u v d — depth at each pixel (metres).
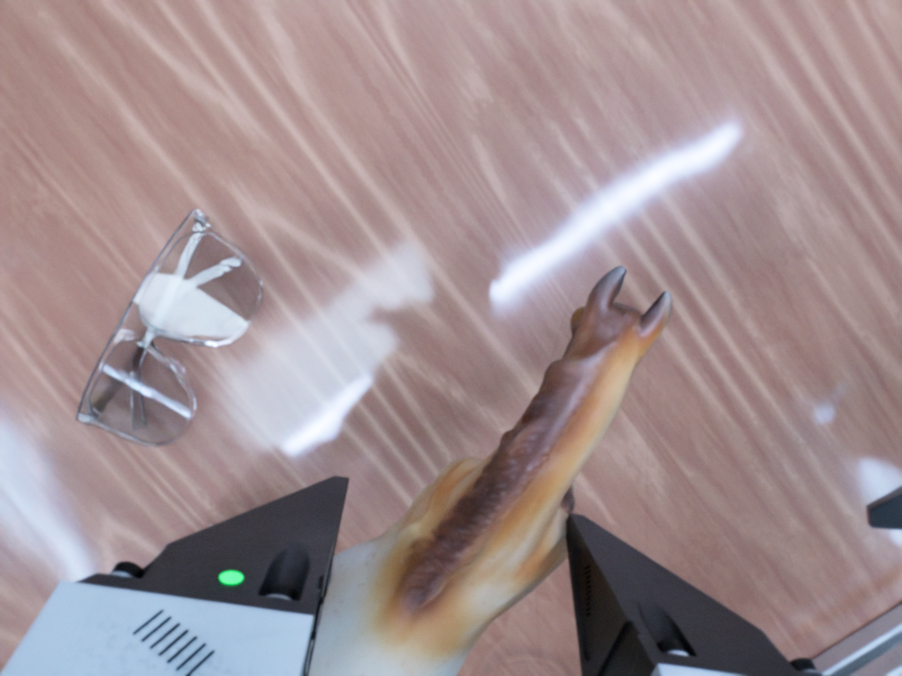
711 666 0.121
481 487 0.146
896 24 0.357
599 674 0.142
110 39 0.364
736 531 0.403
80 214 0.378
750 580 0.407
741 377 0.388
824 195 0.372
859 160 0.368
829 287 0.379
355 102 0.367
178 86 0.367
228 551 0.128
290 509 0.150
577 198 0.373
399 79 0.365
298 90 0.366
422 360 0.389
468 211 0.375
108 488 0.403
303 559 0.132
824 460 0.395
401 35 0.361
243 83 0.366
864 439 0.393
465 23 0.360
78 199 0.377
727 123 0.366
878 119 0.365
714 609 0.143
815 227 0.374
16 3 0.361
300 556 0.133
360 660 0.155
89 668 0.096
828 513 0.400
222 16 0.361
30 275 0.384
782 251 0.377
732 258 0.378
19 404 0.396
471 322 0.385
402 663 0.156
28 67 0.366
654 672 0.117
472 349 0.387
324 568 0.128
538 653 0.417
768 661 0.126
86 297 0.386
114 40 0.364
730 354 0.386
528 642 0.416
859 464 0.395
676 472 0.397
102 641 0.099
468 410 0.393
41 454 0.401
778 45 0.360
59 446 0.400
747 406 0.391
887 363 0.386
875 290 0.379
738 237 0.376
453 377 0.390
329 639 0.157
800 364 0.386
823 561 0.405
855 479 0.397
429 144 0.370
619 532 0.404
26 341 0.390
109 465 0.401
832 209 0.373
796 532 0.402
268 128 0.370
